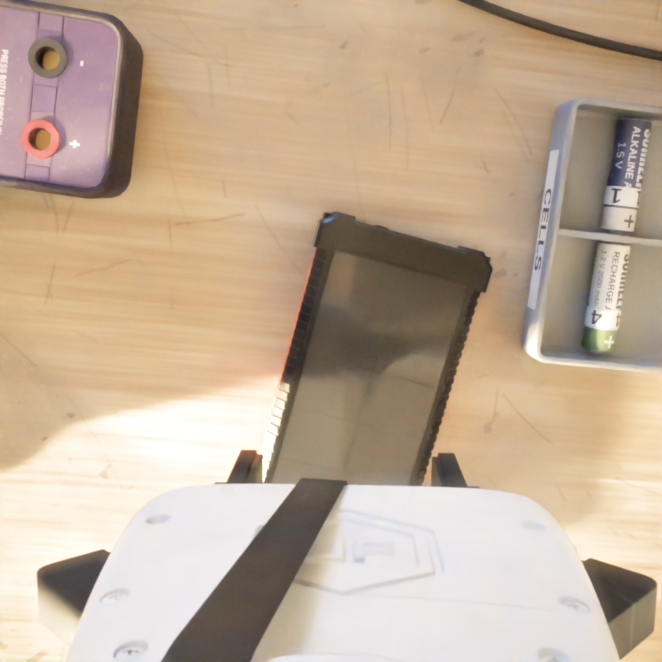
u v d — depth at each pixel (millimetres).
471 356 392
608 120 375
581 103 356
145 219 370
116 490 389
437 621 141
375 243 362
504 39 370
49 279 371
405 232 380
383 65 367
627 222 369
